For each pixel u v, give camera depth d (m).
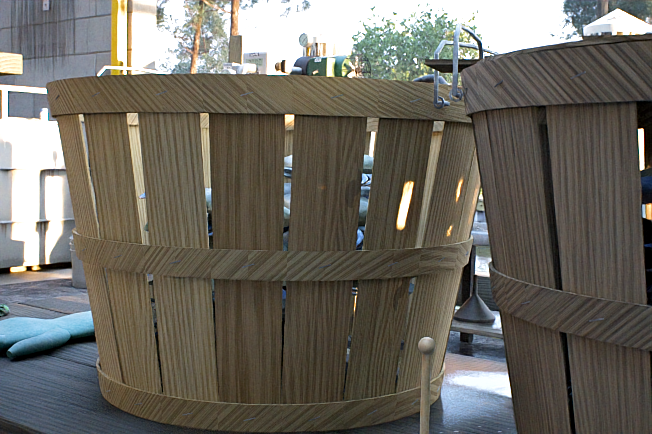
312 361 0.758
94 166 0.779
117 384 0.821
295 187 0.719
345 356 0.766
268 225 0.726
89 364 1.001
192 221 0.733
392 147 0.738
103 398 0.863
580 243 0.519
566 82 0.499
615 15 3.547
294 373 0.758
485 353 3.040
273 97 0.698
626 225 0.491
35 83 5.488
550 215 0.788
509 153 0.565
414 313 0.799
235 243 0.731
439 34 45.033
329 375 0.766
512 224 0.577
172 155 0.725
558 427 0.566
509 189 0.573
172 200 0.734
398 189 0.752
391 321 0.783
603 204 0.500
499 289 0.617
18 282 4.455
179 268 0.743
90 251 0.810
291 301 0.742
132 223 0.761
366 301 0.764
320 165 0.718
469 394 0.908
